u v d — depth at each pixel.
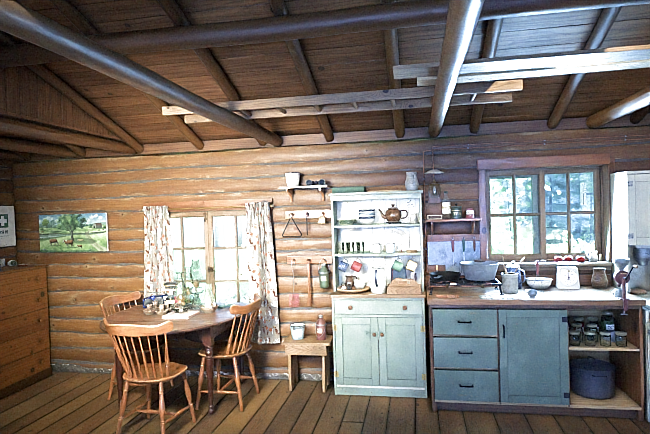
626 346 3.556
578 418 3.577
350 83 3.776
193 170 4.727
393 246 4.205
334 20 2.818
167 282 4.432
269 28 2.893
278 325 4.539
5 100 3.339
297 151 4.533
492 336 3.669
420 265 4.324
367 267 4.412
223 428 3.605
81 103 4.022
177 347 4.813
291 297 4.577
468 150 4.256
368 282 4.414
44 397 4.342
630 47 2.327
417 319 4.038
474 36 3.208
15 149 4.268
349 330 4.153
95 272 4.951
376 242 4.365
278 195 4.579
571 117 4.171
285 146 4.667
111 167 4.890
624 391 3.775
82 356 5.002
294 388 4.370
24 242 5.099
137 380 3.396
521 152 4.174
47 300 4.923
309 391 4.278
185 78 3.775
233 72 3.679
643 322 3.509
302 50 3.402
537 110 4.078
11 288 4.485
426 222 4.334
